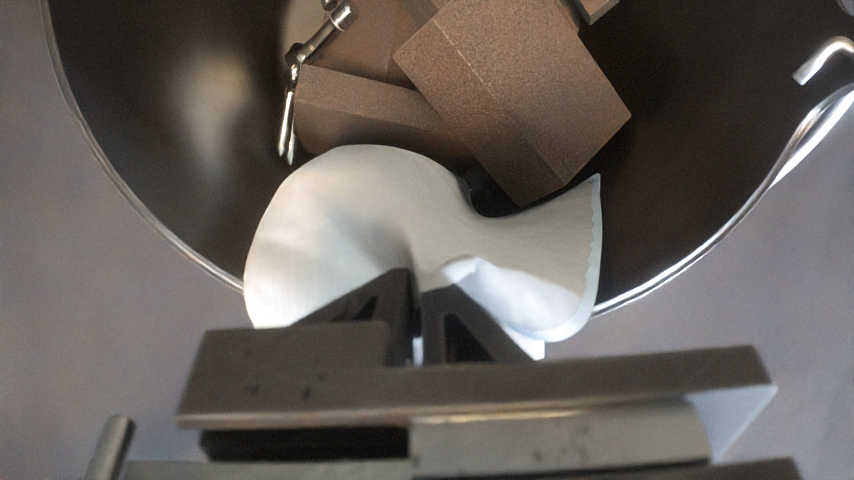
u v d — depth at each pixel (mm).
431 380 70
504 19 267
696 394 64
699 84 249
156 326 426
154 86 235
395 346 87
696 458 60
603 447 62
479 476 63
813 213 405
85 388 436
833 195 403
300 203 198
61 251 418
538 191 306
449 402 67
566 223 252
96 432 442
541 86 280
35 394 438
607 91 292
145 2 236
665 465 61
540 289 135
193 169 232
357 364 73
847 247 409
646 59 303
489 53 268
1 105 401
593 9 266
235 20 325
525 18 270
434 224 164
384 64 329
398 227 137
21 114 402
